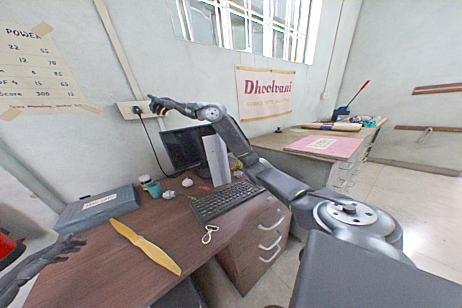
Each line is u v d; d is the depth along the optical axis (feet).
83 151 1.823
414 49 4.623
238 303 2.330
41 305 0.919
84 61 1.576
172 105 1.321
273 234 2.172
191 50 2.200
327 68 5.131
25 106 1.436
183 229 1.404
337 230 0.568
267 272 2.718
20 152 1.516
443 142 4.919
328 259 0.397
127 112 1.864
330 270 0.372
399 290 0.322
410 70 4.844
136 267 1.094
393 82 5.232
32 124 1.502
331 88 5.942
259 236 1.851
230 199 1.702
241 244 1.592
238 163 2.695
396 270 0.359
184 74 2.254
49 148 1.634
